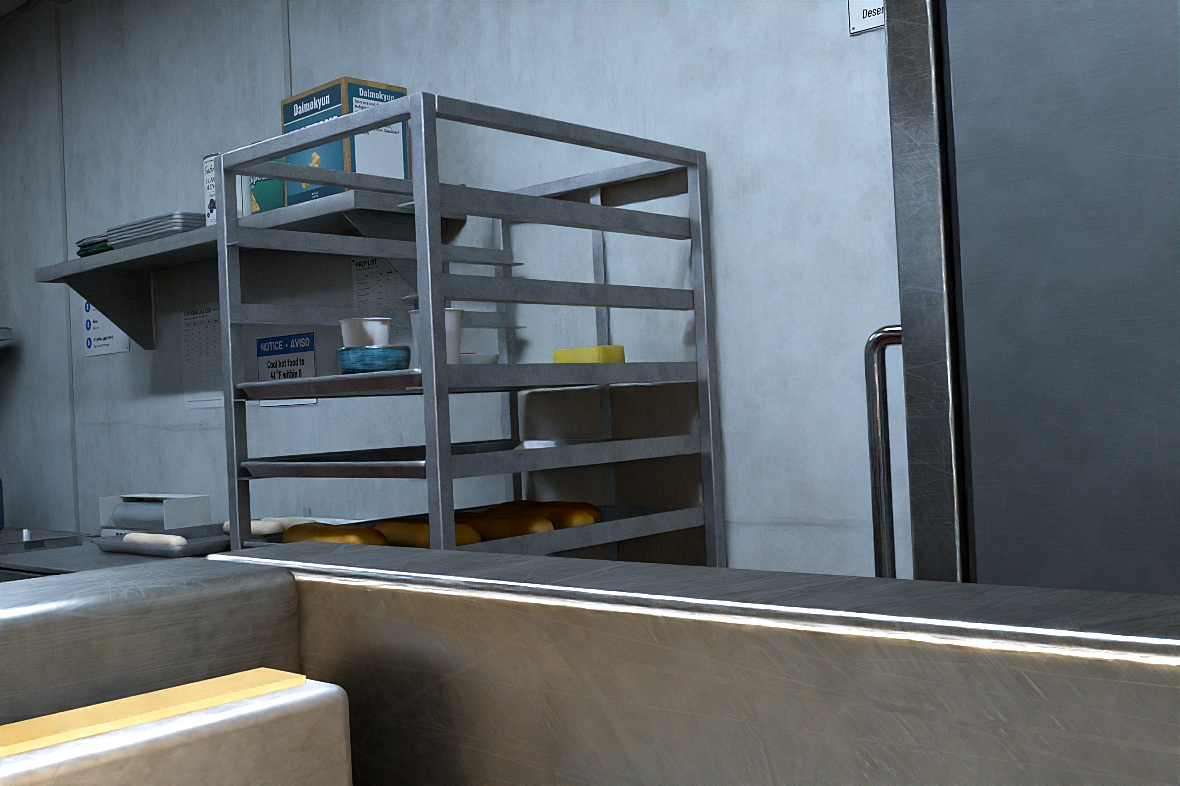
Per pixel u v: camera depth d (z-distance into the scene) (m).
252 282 3.098
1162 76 0.881
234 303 1.961
